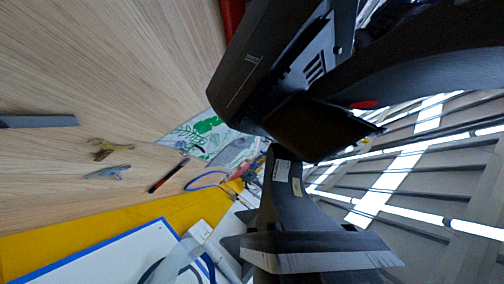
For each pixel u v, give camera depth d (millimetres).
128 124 180
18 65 92
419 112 5529
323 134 55
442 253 1816
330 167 8162
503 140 2295
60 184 177
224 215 730
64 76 110
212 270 290
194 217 519
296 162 72
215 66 207
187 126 269
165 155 294
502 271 1410
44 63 98
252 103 64
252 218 837
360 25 2859
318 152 55
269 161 76
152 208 413
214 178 886
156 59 146
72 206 220
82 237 232
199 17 144
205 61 189
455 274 1390
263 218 58
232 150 646
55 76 106
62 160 156
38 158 139
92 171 196
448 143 3518
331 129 53
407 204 2771
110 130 169
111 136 176
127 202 333
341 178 5860
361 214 3336
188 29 145
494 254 1458
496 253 1455
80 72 114
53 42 94
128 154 219
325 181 6756
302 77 59
